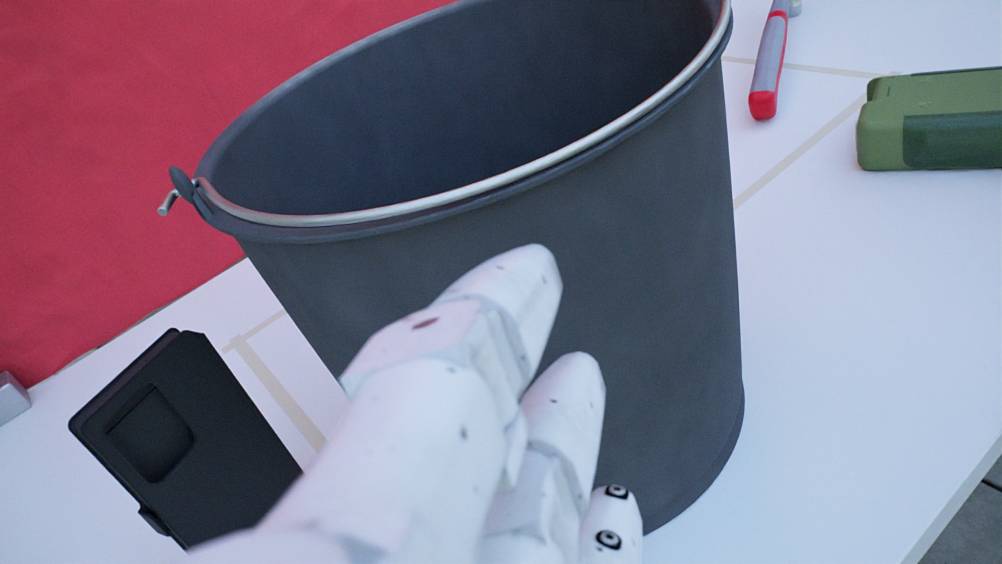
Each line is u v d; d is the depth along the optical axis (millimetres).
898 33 867
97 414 419
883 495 423
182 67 806
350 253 305
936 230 583
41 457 700
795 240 625
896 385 479
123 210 811
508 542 68
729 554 422
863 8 951
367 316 330
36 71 725
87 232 801
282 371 695
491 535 70
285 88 478
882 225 607
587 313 331
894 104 653
